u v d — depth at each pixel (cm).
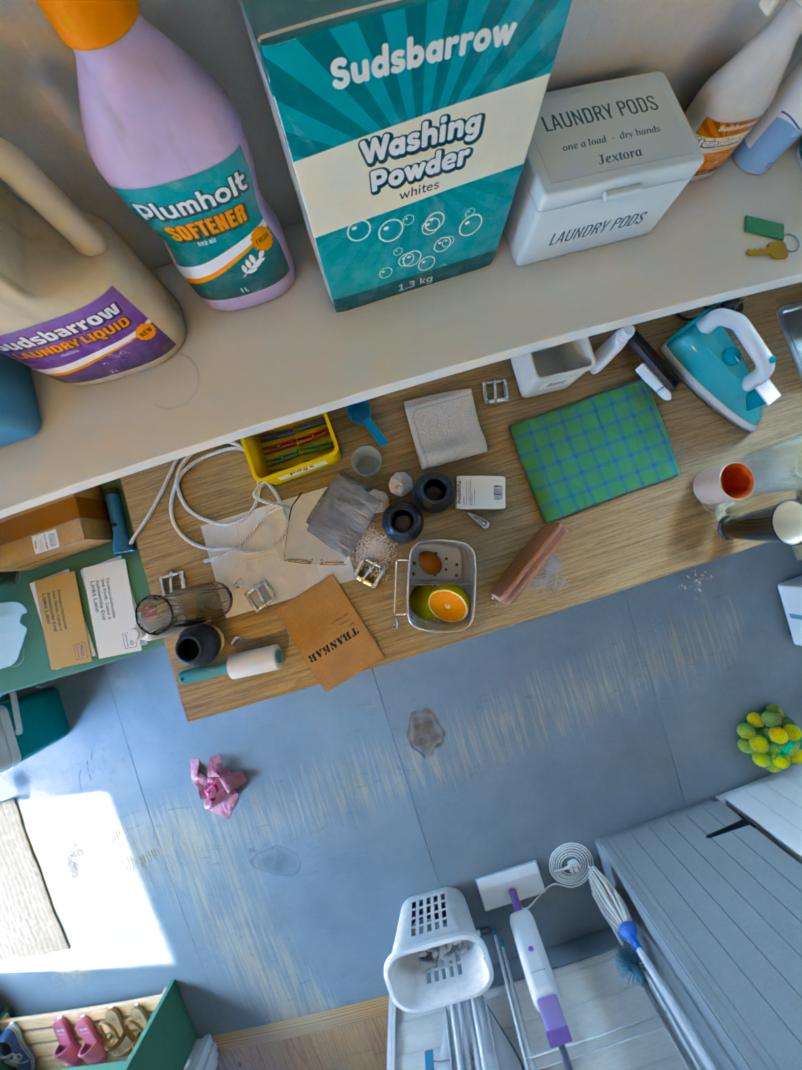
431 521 81.4
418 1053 139.0
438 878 166.8
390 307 41.1
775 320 83.2
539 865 167.0
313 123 22.0
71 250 28.4
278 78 19.2
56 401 40.7
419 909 159.2
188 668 80.1
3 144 20.7
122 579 86.3
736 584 171.8
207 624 77.1
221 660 80.2
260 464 77.2
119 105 20.9
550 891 166.6
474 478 79.2
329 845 167.2
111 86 19.9
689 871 134.9
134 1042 150.0
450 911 151.4
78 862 166.5
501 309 41.1
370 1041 163.8
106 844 166.9
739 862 131.4
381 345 40.9
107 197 32.4
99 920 165.5
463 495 79.0
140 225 36.0
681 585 171.7
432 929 144.8
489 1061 125.1
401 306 41.1
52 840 166.8
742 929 110.2
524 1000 147.9
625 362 82.7
